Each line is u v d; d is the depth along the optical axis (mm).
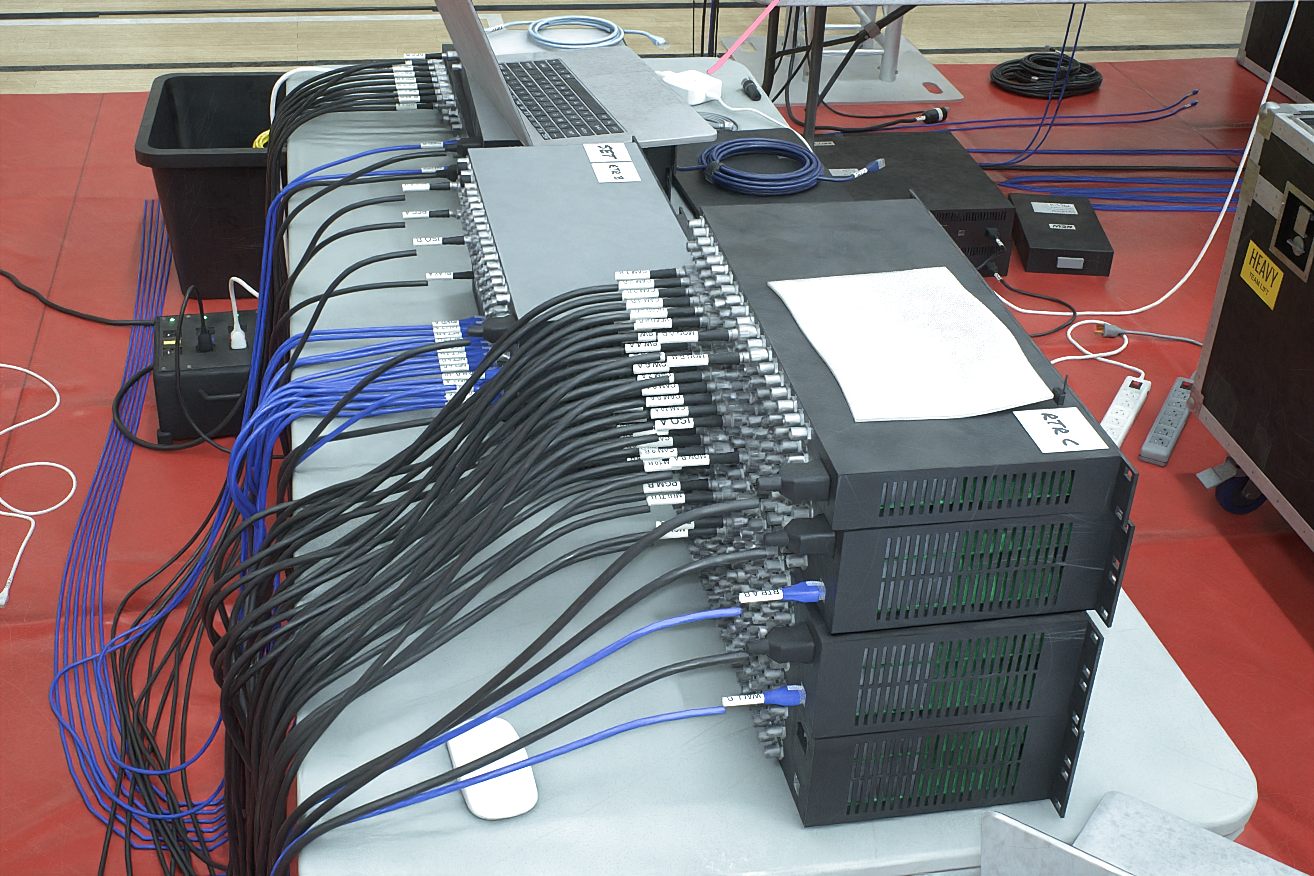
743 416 1325
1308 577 2839
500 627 1445
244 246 3475
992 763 1251
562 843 1227
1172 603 2757
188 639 2553
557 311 1433
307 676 1348
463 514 1289
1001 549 1157
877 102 4775
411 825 1236
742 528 1315
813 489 1101
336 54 4943
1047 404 1171
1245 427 2841
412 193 2246
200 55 4882
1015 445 1121
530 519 1589
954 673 1252
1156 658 1448
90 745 2341
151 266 3656
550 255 1672
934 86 4932
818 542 1128
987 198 3763
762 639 1176
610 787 1280
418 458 1674
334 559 1456
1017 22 5525
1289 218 2693
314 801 1220
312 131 2425
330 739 1313
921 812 1264
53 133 4309
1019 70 5008
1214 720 1381
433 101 2364
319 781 1272
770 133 2450
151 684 2452
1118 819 1260
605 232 1726
